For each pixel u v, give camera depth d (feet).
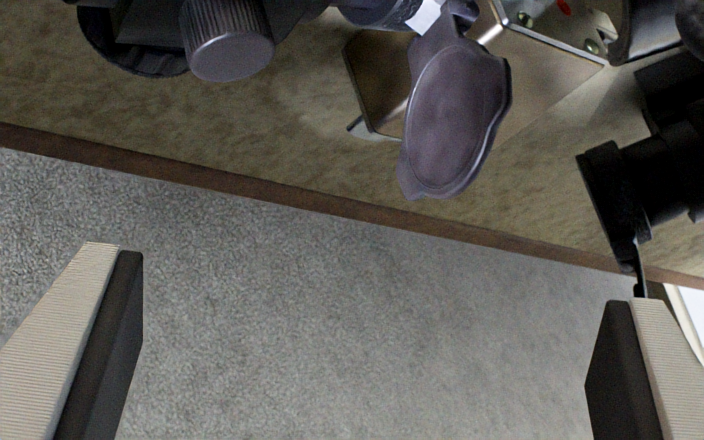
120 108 1.047
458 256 2.071
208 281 1.603
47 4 0.898
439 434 1.776
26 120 1.022
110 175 1.577
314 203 1.304
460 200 1.399
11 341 0.276
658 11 0.776
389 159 1.265
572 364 2.152
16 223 1.418
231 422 1.497
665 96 1.233
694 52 0.674
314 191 1.288
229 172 1.204
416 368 1.822
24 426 0.249
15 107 1.001
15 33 0.916
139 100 1.045
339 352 1.716
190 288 1.572
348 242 1.870
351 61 1.042
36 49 0.941
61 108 1.022
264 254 1.714
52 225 1.458
